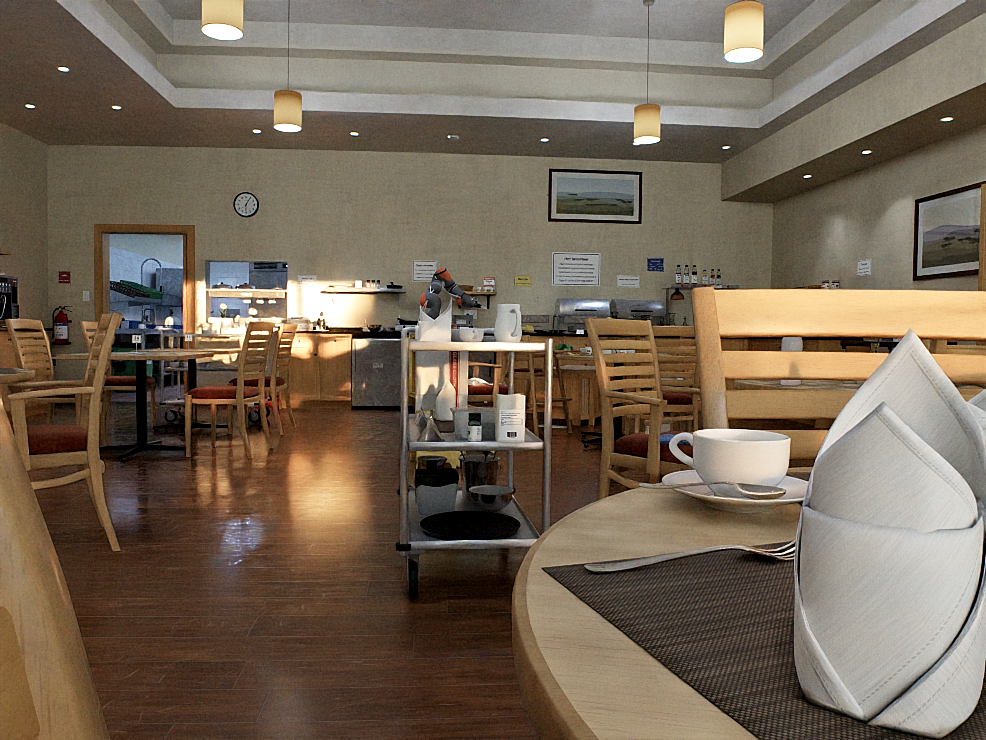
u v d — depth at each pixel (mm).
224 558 2788
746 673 346
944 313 1016
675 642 382
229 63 7417
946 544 289
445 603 2360
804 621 318
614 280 9182
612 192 9112
